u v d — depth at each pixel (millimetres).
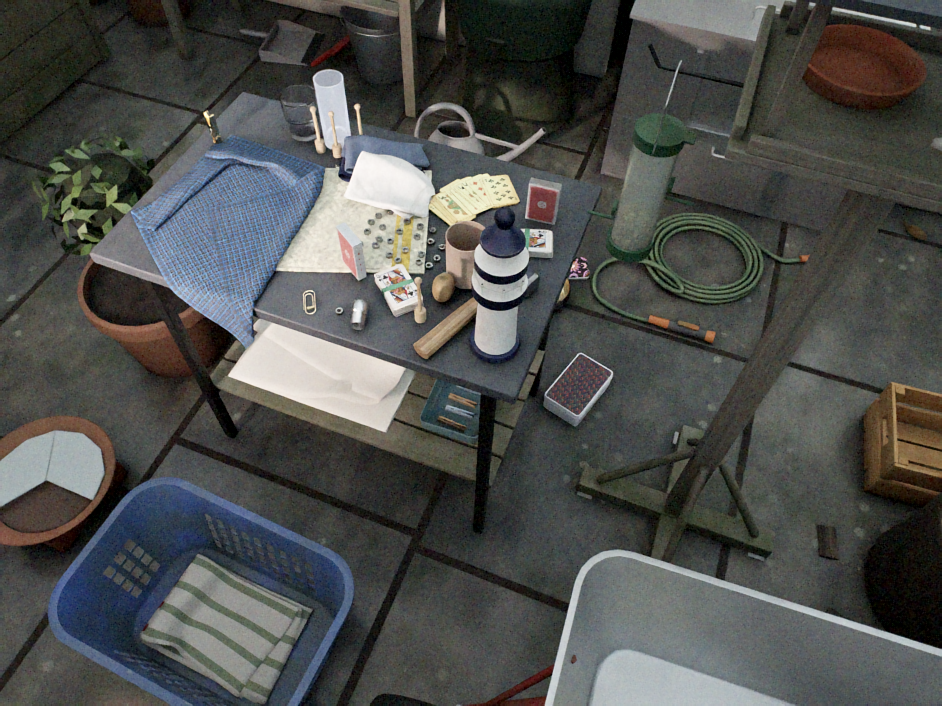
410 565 1775
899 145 817
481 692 1608
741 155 810
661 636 1238
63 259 2359
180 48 2985
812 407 2051
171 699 1348
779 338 1195
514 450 1963
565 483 1907
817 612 1103
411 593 1735
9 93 2655
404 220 1391
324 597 1676
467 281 1272
